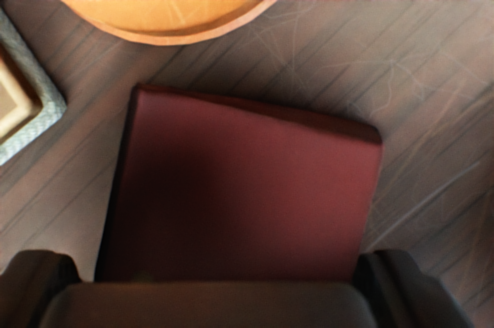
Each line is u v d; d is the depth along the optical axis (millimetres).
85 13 156
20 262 120
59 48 172
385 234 164
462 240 161
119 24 154
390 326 108
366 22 158
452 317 105
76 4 155
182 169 117
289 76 163
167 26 152
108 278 122
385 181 162
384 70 159
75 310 56
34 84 164
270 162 114
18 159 178
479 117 157
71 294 59
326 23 160
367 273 125
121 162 119
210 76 167
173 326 54
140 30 155
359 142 111
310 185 114
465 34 155
